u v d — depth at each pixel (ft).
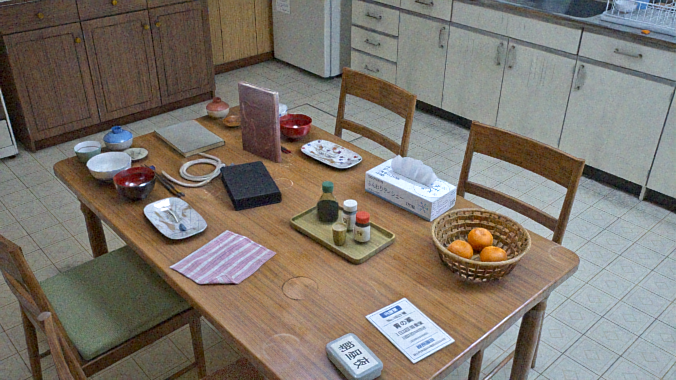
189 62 13.471
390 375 4.101
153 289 6.253
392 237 5.357
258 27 16.152
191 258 5.158
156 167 6.530
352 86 8.213
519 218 10.162
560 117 11.204
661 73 9.637
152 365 7.355
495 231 5.375
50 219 10.019
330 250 5.292
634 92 10.051
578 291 8.587
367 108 14.014
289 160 6.687
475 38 11.990
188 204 5.787
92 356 5.550
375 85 7.915
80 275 6.432
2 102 11.214
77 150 6.545
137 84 12.840
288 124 7.244
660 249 9.453
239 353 7.533
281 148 6.874
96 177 6.102
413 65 13.424
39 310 5.037
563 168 6.167
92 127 12.676
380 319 4.543
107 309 5.989
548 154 6.264
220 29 15.400
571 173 6.100
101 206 5.863
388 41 13.734
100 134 12.739
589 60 10.428
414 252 5.277
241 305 4.681
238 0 15.429
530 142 6.382
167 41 12.925
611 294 8.538
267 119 6.449
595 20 10.302
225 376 5.282
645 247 9.495
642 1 10.377
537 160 6.393
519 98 11.712
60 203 10.438
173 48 13.081
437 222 5.245
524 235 5.509
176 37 13.029
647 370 7.354
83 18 11.583
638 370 7.353
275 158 6.624
